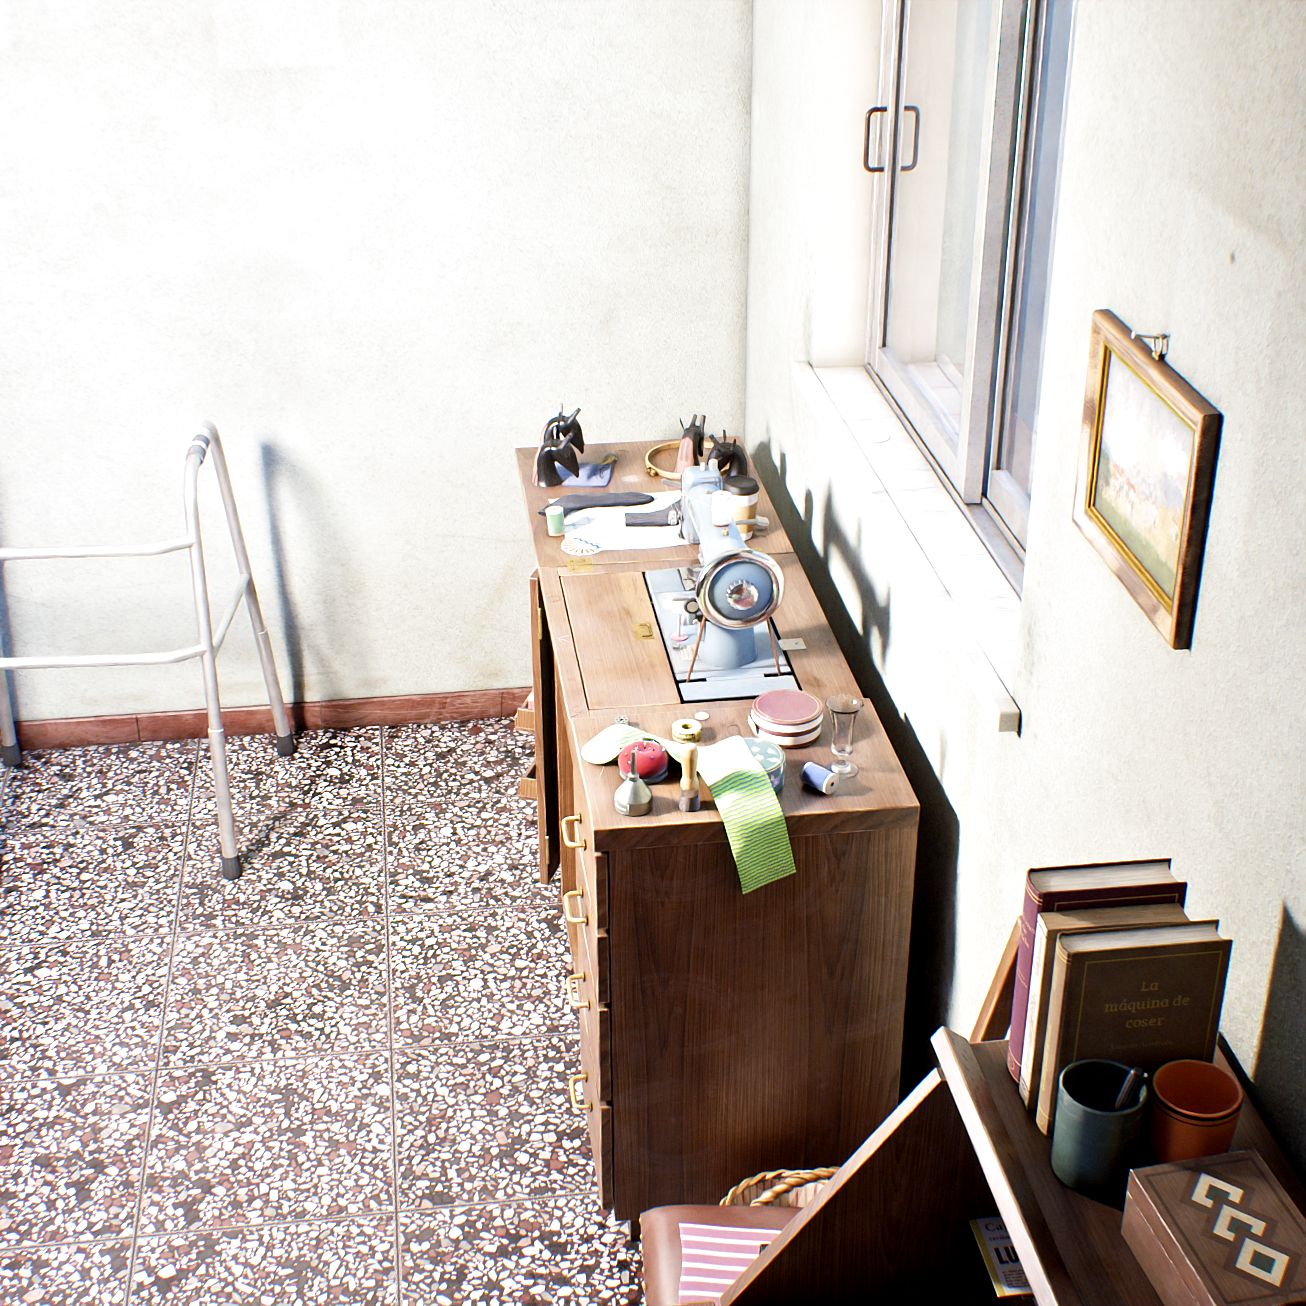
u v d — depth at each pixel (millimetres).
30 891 3899
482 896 3876
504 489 4245
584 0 3789
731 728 2905
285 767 4308
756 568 2952
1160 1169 1602
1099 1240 1628
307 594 4301
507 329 4078
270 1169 3206
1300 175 1590
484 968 3673
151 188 3850
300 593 4297
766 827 2698
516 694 4472
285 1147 3251
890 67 3220
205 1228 3090
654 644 3182
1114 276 2014
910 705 2973
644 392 4182
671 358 4154
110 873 3953
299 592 4296
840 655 3146
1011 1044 1799
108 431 4069
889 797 2736
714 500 3075
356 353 4060
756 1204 2698
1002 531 2887
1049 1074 1709
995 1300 1955
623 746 2840
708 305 4110
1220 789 1833
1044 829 2366
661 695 3034
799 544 3738
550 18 3797
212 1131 3286
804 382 3444
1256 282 1684
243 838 4062
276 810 4155
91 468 4102
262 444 4126
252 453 4132
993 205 2761
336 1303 2953
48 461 4083
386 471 4190
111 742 4396
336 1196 3151
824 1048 2907
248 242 3924
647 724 2917
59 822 4118
